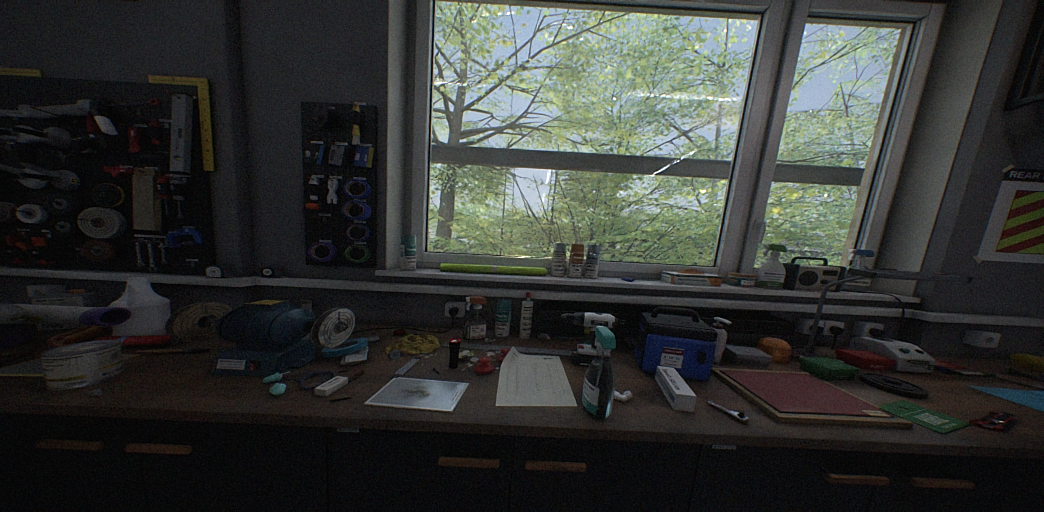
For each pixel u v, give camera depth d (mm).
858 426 659
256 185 1134
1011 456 612
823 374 902
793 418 659
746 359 971
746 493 644
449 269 1211
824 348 1209
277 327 744
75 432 617
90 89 1023
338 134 1090
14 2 980
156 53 1006
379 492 641
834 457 630
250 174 1127
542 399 702
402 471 633
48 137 995
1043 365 1063
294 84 1077
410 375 789
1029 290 1145
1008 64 1017
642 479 637
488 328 1228
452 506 647
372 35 1052
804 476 637
